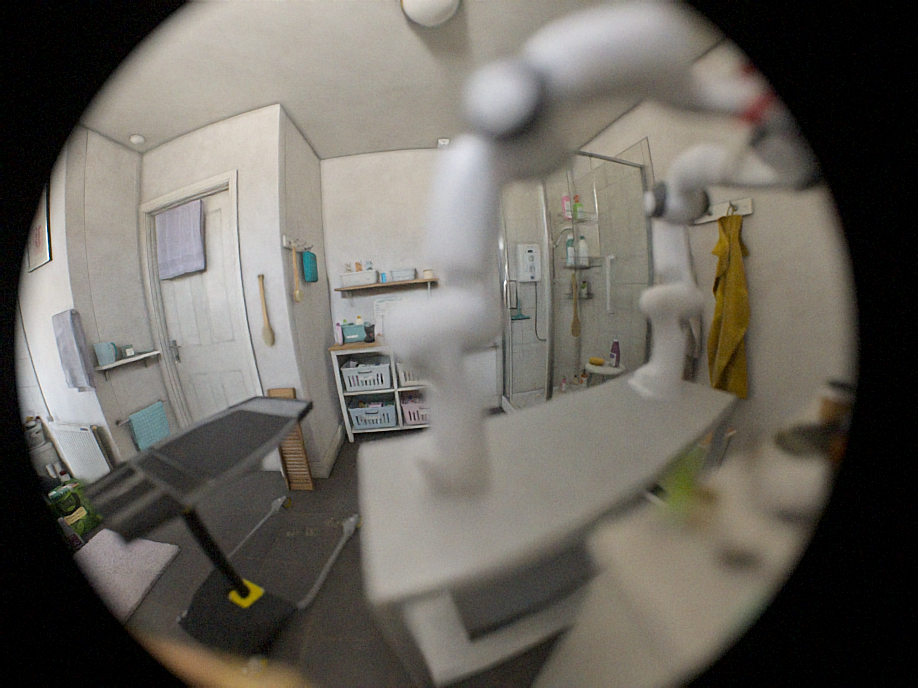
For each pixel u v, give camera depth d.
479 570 0.299
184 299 1.281
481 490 0.457
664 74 0.146
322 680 0.436
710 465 0.649
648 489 1.089
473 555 0.324
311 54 0.778
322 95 1.083
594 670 0.193
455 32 0.763
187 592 0.613
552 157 0.266
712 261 0.958
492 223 0.338
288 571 0.835
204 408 1.438
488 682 0.441
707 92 0.155
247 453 0.656
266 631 0.502
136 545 0.723
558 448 0.568
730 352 0.826
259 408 0.964
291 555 0.923
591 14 0.584
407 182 1.955
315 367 1.668
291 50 0.724
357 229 1.998
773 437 0.266
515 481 0.482
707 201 0.481
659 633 0.119
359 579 0.837
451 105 1.336
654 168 1.176
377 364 2.150
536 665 0.468
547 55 0.188
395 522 0.402
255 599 0.608
